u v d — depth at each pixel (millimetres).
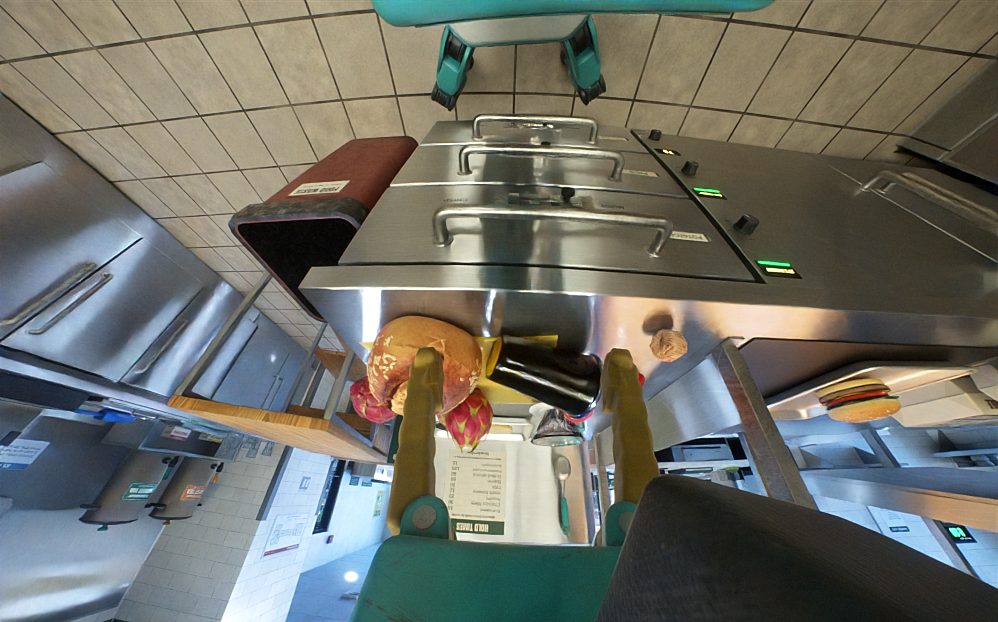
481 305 296
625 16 584
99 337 939
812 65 613
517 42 409
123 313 1015
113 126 795
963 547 1501
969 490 384
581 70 479
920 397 432
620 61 664
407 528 83
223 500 1756
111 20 574
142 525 1501
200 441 1842
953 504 369
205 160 916
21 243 732
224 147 878
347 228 962
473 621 54
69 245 841
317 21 605
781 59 613
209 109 769
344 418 1214
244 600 1519
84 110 747
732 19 564
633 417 131
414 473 106
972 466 1654
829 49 582
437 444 902
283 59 671
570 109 782
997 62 541
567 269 292
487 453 886
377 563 66
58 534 1144
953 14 497
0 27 568
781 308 267
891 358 347
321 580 3565
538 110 791
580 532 740
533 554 68
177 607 1379
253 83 716
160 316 1159
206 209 1109
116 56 637
